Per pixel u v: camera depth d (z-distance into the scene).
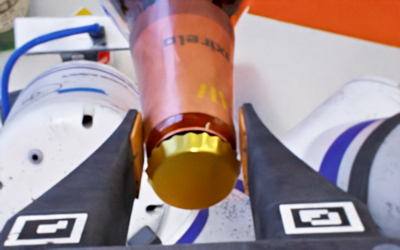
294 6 1.321
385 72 0.935
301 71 0.941
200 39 0.304
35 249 0.178
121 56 0.960
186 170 0.273
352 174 0.475
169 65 0.295
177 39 0.303
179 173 0.274
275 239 0.179
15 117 0.482
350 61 0.943
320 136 0.550
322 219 0.183
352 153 0.489
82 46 0.640
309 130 0.564
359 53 0.946
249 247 0.163
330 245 0.162
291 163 0.222
